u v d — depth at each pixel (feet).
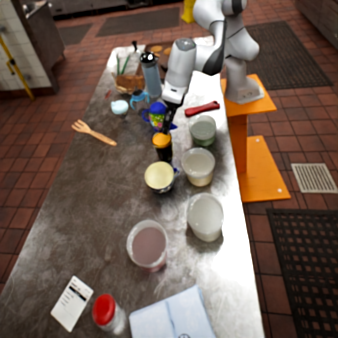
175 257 2.530
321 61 9.051
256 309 2.108
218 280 2.313
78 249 2.782
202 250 2.530
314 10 10.108
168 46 6.069
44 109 10.209
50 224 3.082
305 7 10.928
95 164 3.678
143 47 6.324
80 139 4.158
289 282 4.431
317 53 9.467
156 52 5.954
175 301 2.226
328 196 5.432
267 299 4.327
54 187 3.504
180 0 17.198
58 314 2.352
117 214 3.009
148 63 4.206
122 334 2.154
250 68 9.548
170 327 2.088
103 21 17.023
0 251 5.943
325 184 5.642
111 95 4.966
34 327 2.315
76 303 2.393
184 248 2.577
